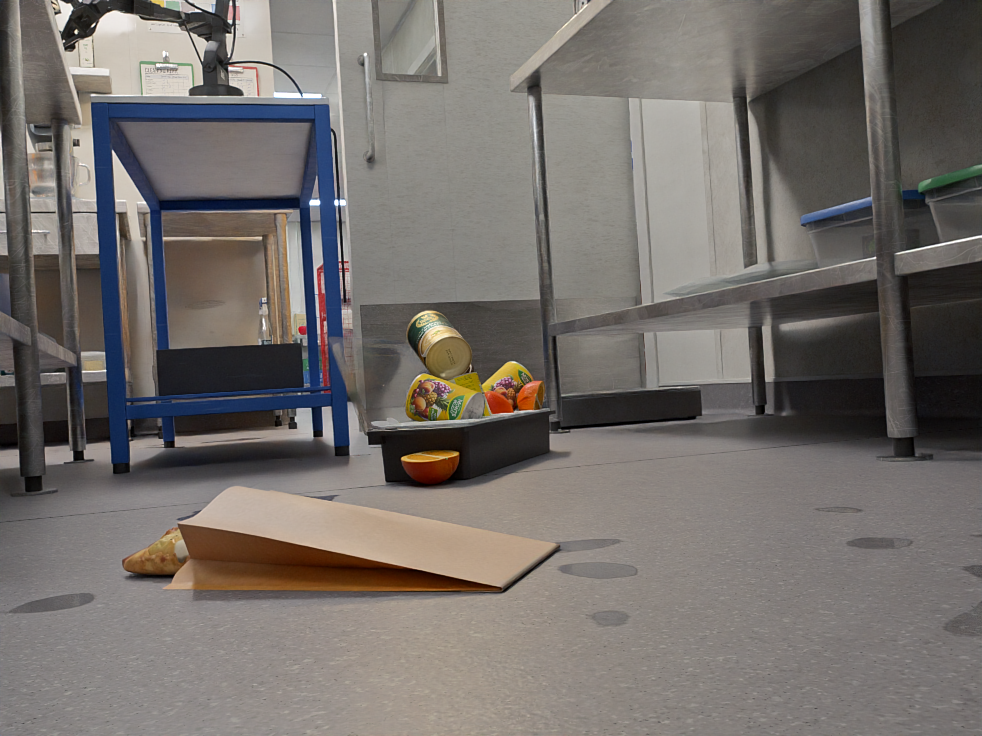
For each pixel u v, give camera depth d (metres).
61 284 2.358
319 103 1.996
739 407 2.720
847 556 0.647
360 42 2.941
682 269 2.979
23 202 1.533
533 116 2.339
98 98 1.892
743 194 2.540
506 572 0.639
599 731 0.356
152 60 4.183
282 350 2.098
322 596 0.624
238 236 4.232
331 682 0.437
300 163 2.491
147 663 0.488
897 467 1.155
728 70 2.309
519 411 1.674
